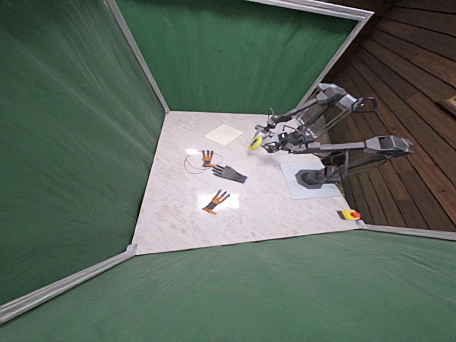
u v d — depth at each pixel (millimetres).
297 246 470
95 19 436
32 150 262
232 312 186
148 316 194
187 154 806
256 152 883
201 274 307
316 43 672
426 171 1079
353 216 629
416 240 427
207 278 284
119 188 488
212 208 631
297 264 329
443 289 202
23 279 238
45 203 278
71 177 330
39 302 234
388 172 1341
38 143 271
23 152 249
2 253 217
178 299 228
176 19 553
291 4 519
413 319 156
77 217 337
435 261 285
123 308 213
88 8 413
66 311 217
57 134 304
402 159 1264
